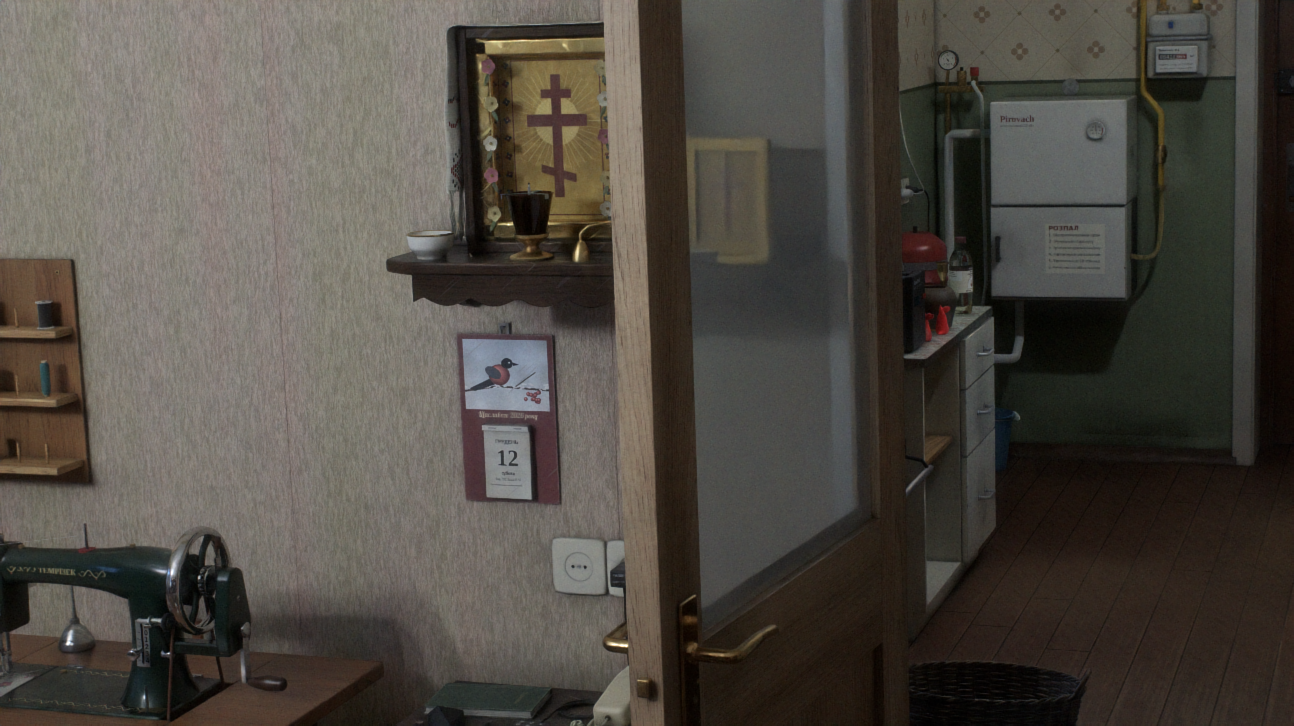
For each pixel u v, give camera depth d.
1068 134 7.416
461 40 3.029
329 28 3.187
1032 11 7.680
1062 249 7.477
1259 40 7.499
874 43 2.820
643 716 2.327
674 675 2.335
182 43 3.272
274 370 3.316
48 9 3.339
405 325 3.230
